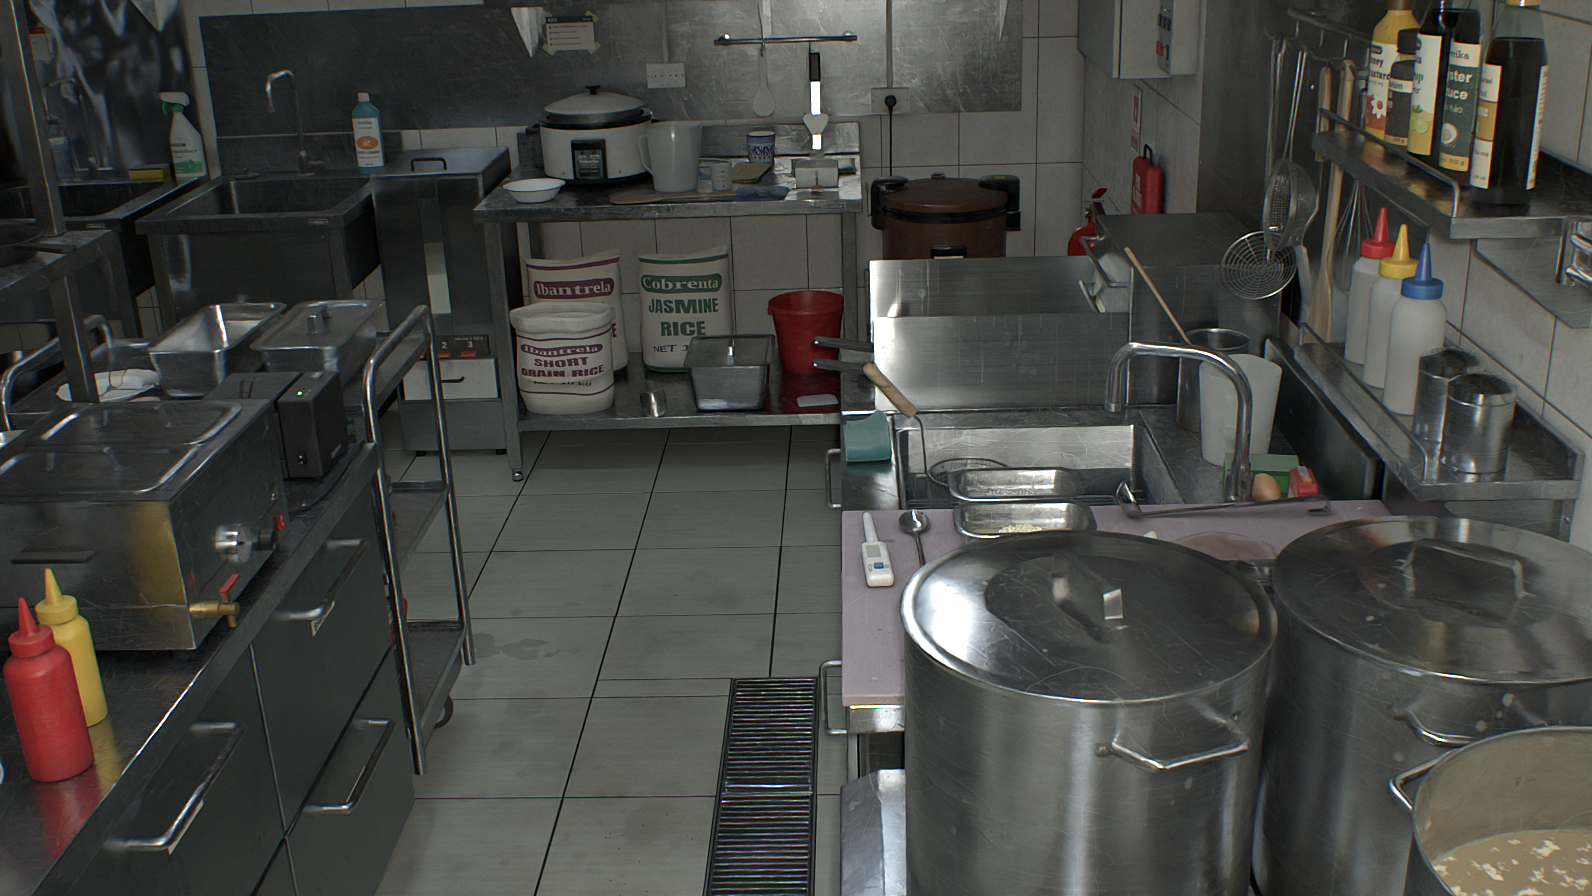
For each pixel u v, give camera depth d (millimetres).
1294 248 2546
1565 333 1628
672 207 4428
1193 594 1351
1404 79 1763
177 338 2940
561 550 4295
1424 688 1237
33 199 2162
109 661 1974
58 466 2005
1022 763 1248
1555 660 1230
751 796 3152
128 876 1770
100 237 2175
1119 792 1238
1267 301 2659
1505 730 1227
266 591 2167
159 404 2136
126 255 4570
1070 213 5104
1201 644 1273
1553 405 1661
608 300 4956
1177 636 1282
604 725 3422
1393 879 1306
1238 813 1306
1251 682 1264
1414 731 1221
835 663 2349
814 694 3519
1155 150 3824
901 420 2703
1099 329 2686
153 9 4923
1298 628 1330
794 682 3587
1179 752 1235
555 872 2930
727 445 5000
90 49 4992
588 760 3291
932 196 4665
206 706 2002
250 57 4998
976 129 5015
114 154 5114
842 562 2017
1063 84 4955
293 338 2858
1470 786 1141
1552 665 1224
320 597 2445
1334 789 1322
